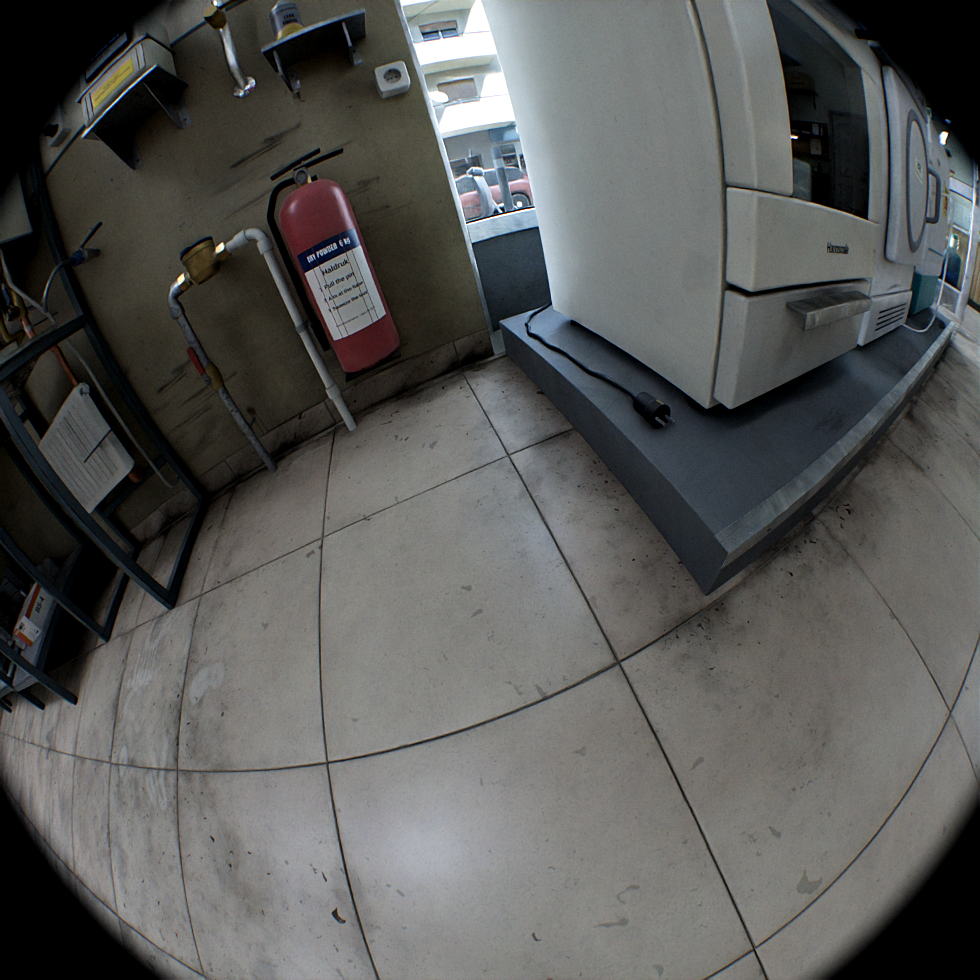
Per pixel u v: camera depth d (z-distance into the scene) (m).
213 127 0.312
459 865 0.229
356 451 0.792
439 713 0.360
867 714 0.182
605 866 0.202
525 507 0.547
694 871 0.167
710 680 0.303
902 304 0.407
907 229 0.216
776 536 0.360
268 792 0.296
